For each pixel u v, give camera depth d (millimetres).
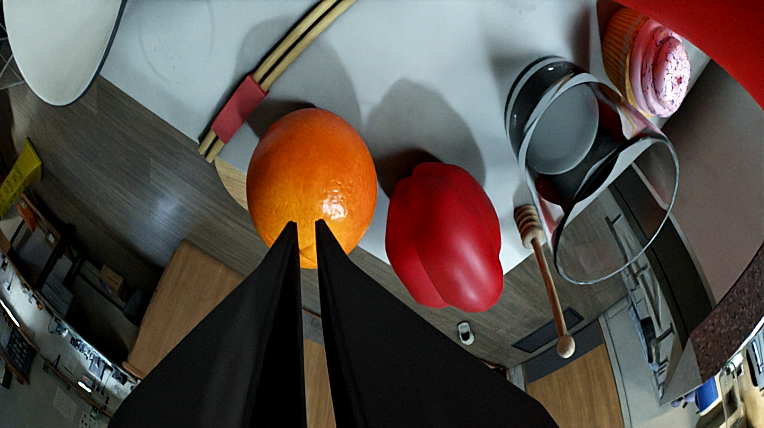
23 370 804
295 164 123
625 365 1341
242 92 156
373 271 1483
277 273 54
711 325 69
